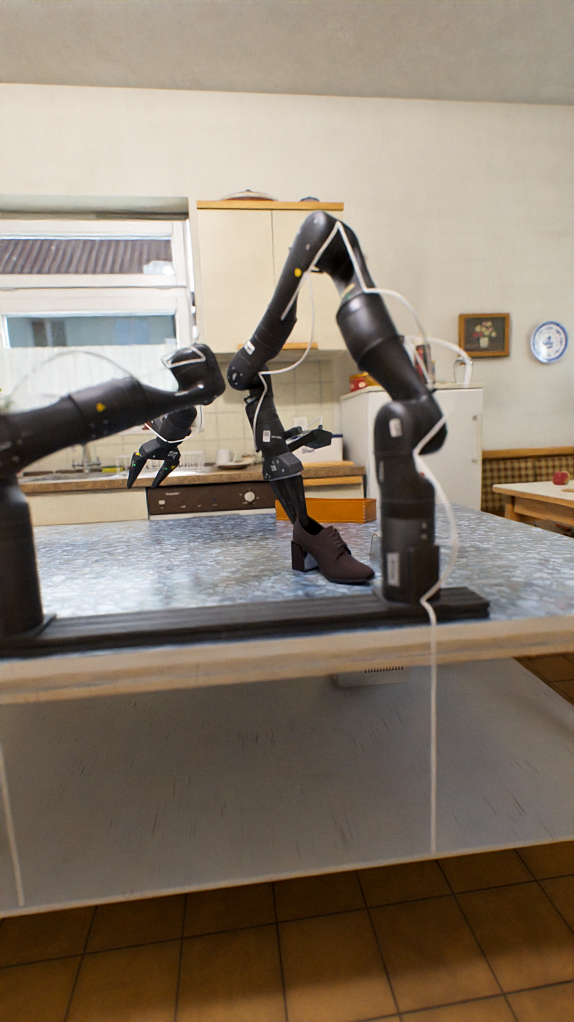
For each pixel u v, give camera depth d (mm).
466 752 1209
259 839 975
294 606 829
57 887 889
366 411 2263
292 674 792
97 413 800
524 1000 882
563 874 1125
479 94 2601
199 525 1832
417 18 2104
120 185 2501
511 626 811
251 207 2278
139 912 1079
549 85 2556
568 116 2733
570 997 883
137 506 2172
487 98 2635
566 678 1991
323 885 1124
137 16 2034
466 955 961
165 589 1057
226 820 1027
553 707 1386
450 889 1101
